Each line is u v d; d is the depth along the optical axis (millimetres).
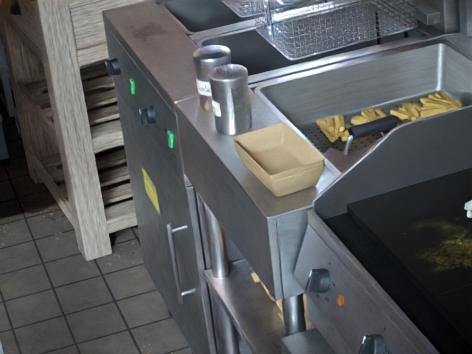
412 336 1498
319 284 1728
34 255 3502
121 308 3192
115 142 3332
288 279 1861
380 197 1825
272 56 2580
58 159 3822
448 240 1686
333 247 1728
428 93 2356
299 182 1850
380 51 2343
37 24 3166
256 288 2319
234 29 2544
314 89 2285
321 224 1766
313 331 1900
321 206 1809
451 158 1856
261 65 2580
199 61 2134
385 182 1831
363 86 2314
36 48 3285
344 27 2610
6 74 4085
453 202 1782
